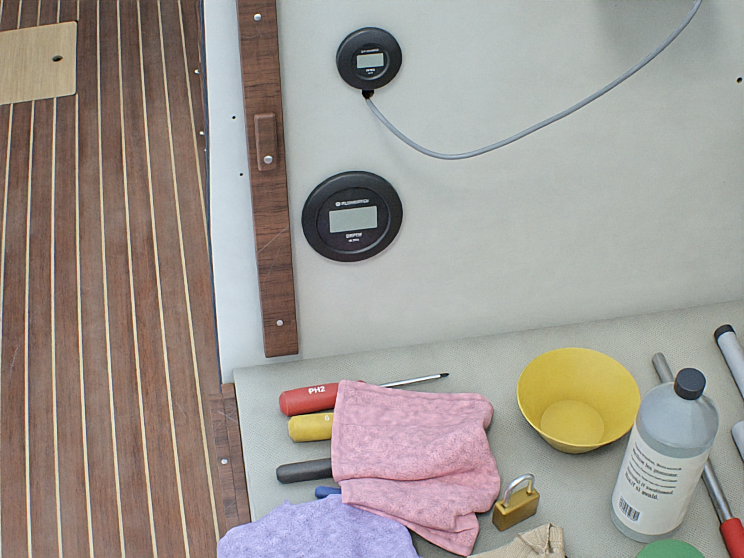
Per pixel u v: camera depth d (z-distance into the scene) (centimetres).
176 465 242.4
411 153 136.5
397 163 136.9
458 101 134.0
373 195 137.5
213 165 132.8
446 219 142.1
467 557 126.7
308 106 131.0
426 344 151.3
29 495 236.0
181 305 272.8
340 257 141.1
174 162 306.8
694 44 135.1
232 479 154.1
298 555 124.6
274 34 124.1
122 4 358.4
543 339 152.1
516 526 132.9
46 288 275.8
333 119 132.4
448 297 148.2
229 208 136.1
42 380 256.8
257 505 134.5
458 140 136.7
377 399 142.3
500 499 135.5
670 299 154.9
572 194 143.4
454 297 148.4
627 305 154.1
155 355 262.5
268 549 125.4
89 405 252.5
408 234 142.3
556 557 124.4
